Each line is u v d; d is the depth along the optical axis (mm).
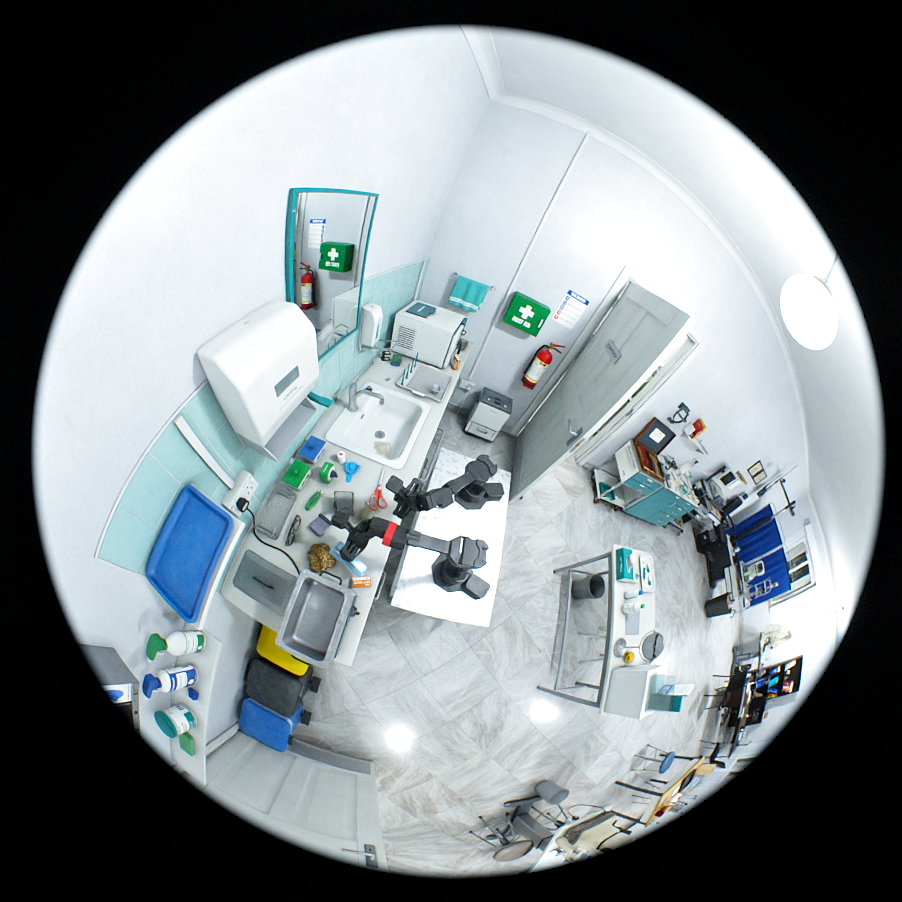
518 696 1190
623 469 2242
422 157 540
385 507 962
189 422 334
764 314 667
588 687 1162
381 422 1368
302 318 489
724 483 2108
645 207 712
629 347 1132
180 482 332
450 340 1427
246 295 366
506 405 2202
